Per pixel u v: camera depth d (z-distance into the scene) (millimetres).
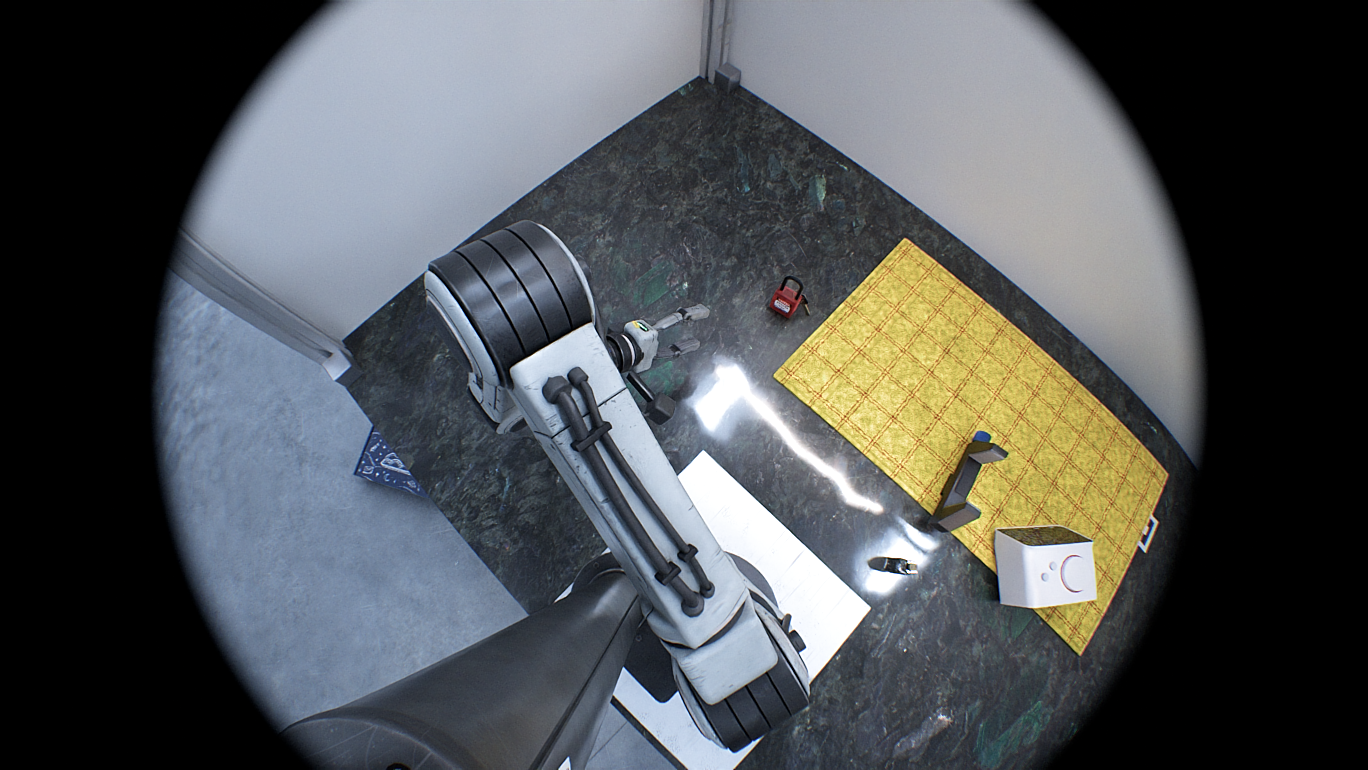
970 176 693
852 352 714
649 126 859
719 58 853
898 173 792
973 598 606
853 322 731
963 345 723
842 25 659
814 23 689
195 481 1423
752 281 755
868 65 681
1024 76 523
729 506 632
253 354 1584
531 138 720
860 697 566
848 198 815
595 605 223
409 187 616
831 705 563
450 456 654
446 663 100
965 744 544
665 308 736
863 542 629
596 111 781
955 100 622
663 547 236
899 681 572
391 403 677
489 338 188
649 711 550
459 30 505
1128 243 564
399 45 465
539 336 203
